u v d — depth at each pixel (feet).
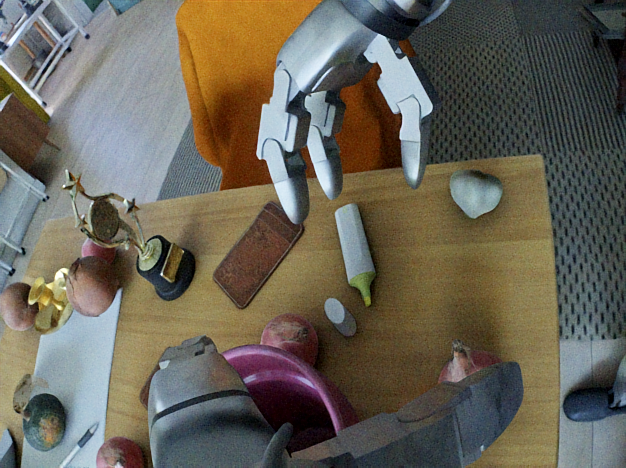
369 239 1.348
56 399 1.528
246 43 2.985
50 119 11.439
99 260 1.659
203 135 3.486
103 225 1.322
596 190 3.450
